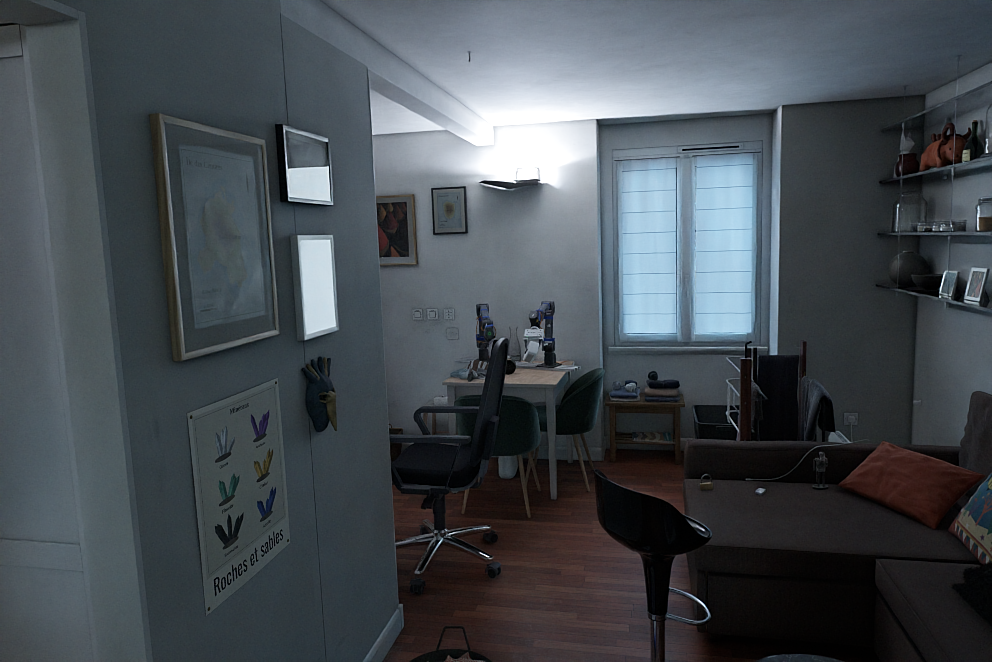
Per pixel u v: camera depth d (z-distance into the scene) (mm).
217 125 1682
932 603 2182
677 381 4787
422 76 3266
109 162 1340
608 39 2794
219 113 1690
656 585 2290
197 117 1606
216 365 1670
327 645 2240
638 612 2954
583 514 4016
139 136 1420
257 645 1836
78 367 1368
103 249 1322
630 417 5187
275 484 1927
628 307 5034
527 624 2893
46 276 1450
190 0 1585
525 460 5031
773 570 2595
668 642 2730
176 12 1537
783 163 4455
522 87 3625
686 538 2114
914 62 3379
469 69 3203
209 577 1633
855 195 4388
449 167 4932
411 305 5130
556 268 4861
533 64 3153
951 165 3331
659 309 4985
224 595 1690
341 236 2371
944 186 3980
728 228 4814
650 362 5101
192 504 1577
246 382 1796
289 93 2028
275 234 1944
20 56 1394
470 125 4177
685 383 5066
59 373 1475
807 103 4379
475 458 3164
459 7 2347
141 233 1424
